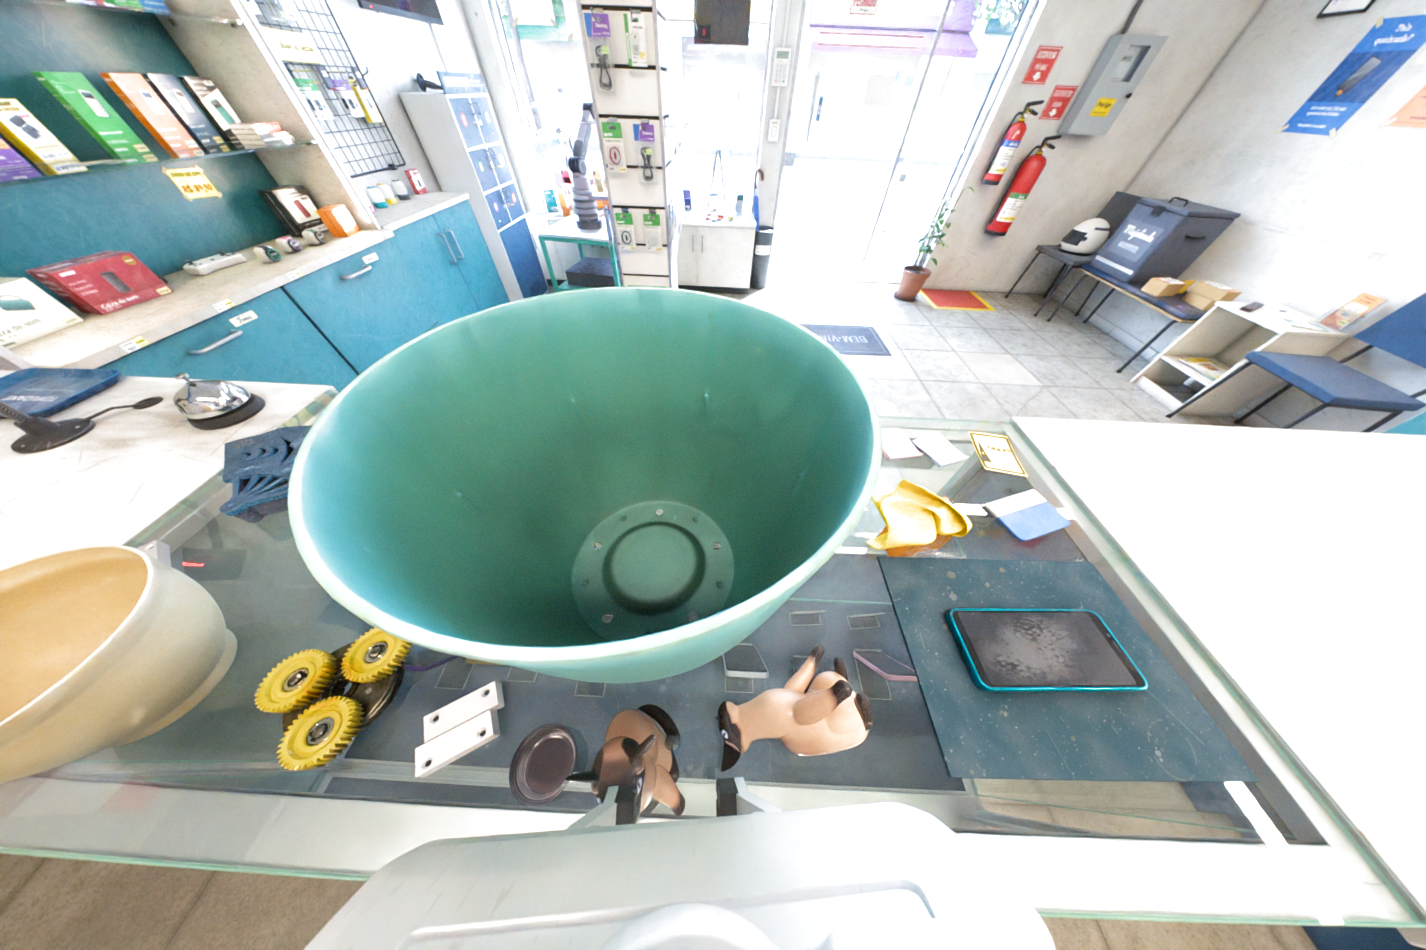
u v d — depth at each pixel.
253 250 1.161
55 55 0.896
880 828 0.121
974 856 0.102
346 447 0.172
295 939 0.767
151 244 1.069
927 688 0.303
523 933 0.088
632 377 0.344
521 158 2.862
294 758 0.244
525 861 0.109
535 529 0.337
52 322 0.847
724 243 2.930
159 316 0.916
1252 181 2.147
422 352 0.221
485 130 2.170
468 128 2.026
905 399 2.215
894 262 4.022
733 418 0.347
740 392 0.324
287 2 1.354
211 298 0.996
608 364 0.328
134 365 0.853
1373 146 1.735
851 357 2.550
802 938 0.086
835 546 0.127
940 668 0.314
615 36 1.119
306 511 0.132
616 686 0.687
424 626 0.121
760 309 0.266
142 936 0.762
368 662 0.288
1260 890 0.233
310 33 1.458
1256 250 2.120
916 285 3.152
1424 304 1.535
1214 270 2.303
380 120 1.722
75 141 0.932
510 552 0.299
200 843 0.237
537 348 0.288
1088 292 3.105
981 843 0.247
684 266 3.081
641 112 1.251
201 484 0.437
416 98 1.865
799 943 0.085
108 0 0.855
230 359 1.024
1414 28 1.632
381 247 1.467
